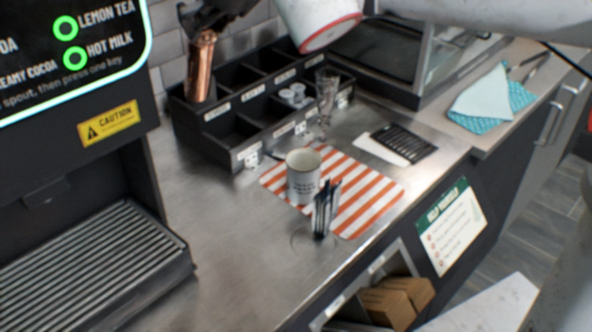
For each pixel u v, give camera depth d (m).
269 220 0.989
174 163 1.126
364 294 1.008
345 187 1.064
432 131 1.230
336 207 0.961
